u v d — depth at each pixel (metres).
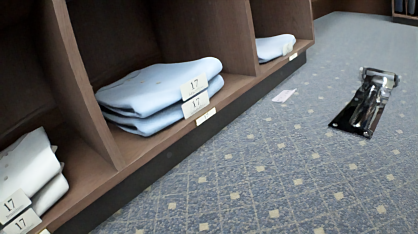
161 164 0.484
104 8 0.623
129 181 0.430
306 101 0.654
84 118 0.358
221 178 0.459
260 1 0.895
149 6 0.730
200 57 0.699
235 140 0.558
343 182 0.385
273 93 0.730
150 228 0.376
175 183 0.467
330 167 0.425
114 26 0.667
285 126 0.570
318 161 0.446
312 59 0.942
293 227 0.334
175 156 0.509
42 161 0.299
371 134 0.469
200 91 0.525
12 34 0.428
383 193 0.338
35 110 0.531
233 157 0.507
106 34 0.654
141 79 0.605
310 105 0.631
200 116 0.481
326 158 0.448
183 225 0.374
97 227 0.385
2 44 0.412
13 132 0.478
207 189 0.440
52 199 0.301
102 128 0.332
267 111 0.645
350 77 0.741
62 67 0.321
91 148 0.446
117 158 0.361
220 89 0.574
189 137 0.529
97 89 0.669
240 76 0.625
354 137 0.481
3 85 0.441
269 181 0.429
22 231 0.248
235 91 0.551
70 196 0.326
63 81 0.361
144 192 0.456
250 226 0.352
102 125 0.331
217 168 0.486
